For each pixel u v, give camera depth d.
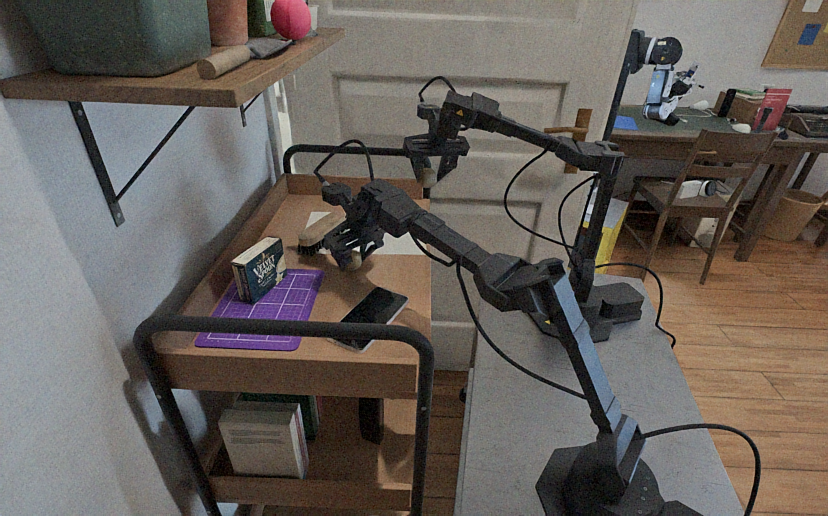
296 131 1.288
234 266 0.781
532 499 0.725
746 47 2.639
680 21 2.574
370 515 1.143
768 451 1.559
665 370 0.981
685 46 2.645
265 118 1.181
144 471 0.706
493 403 0.888
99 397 0.597
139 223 0.666
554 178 1.346
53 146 0.505
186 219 0.801
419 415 0.660
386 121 1.269
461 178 1.355
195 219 0.833
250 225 0.973
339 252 0.803
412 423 1.000
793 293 2.392
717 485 0.756
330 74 1.200
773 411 1.709
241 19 0.686
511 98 1.226
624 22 1.112
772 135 1.966
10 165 0.453
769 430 1.634
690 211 2.255
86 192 0.558
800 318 2.209
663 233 2.932
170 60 0.478
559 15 1.118
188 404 0.837
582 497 0.664
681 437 0.835
